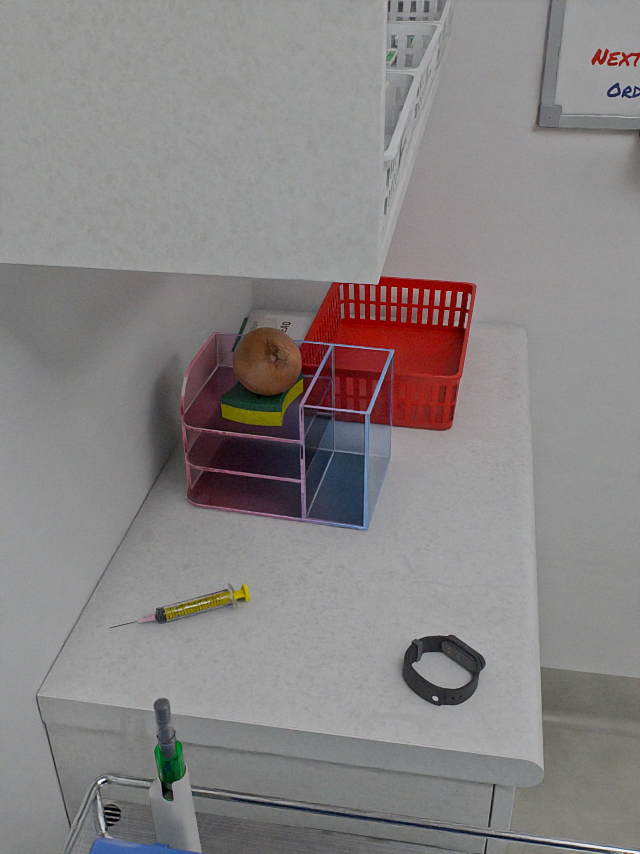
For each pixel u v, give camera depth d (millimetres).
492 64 1292
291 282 1516
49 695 838
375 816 703
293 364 997
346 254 570
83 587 931
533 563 995
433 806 828
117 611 930
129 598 946
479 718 811
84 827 757
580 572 1723
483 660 847
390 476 1125
